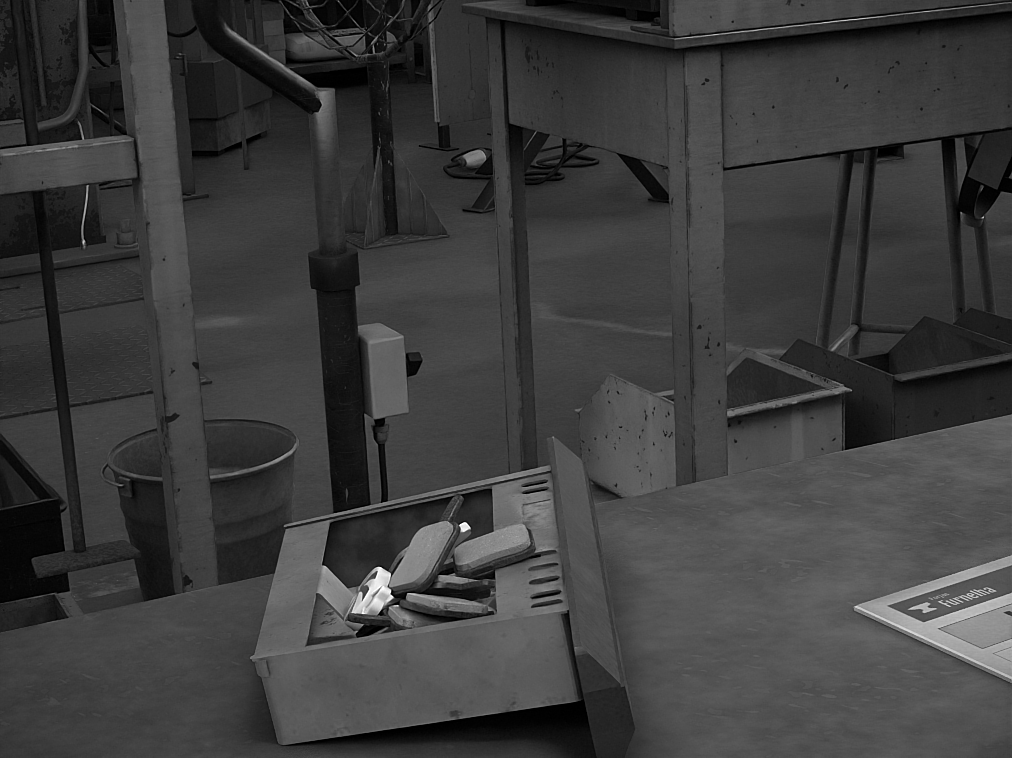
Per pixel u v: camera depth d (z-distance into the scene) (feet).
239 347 14.321
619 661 1.709
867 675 1.886
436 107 21.907
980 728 1.769
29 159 6.043
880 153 20.502
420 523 2.125
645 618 2.042
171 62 18.878
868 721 1.793
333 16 28.680
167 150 6.210
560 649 1.754
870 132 7.433
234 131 22.810
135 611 2.127
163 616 2.110
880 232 16.959
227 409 12.834
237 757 1.785
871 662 1.913
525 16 7.940
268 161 21.966
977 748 1.733
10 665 2.006
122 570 10.161
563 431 12.040
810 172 19.765
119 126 20.292
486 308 15.073
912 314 14.290
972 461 2.463
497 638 1.756
